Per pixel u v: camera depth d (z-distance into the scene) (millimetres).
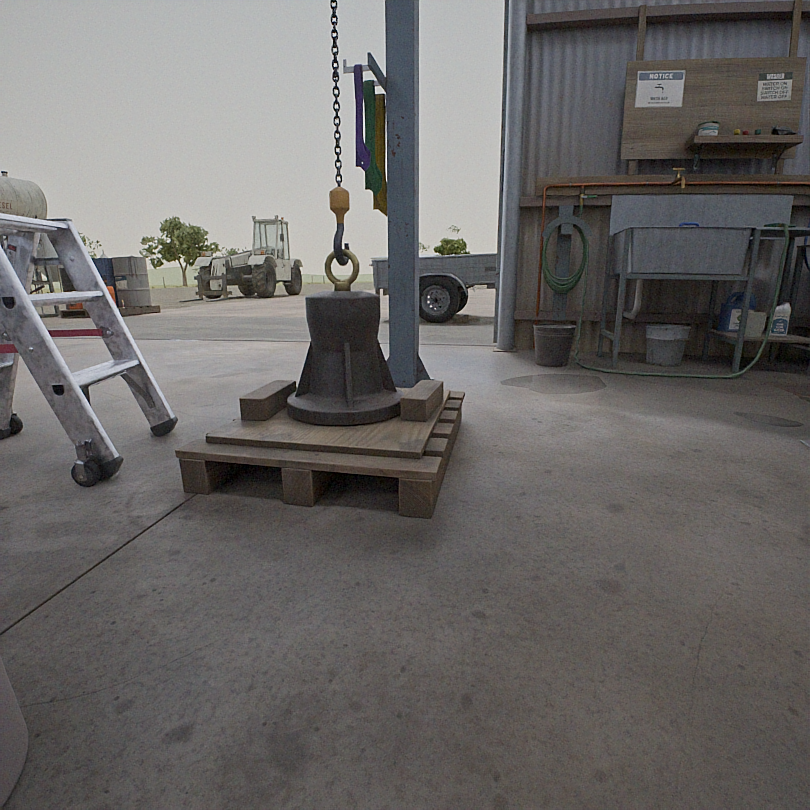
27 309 1153
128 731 554
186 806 470
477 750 537
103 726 559
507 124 3160
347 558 931
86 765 508
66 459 1448
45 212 8427
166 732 556
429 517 1081
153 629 731
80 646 690
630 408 1988
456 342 4071
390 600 807
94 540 987
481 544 977
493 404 2067
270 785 496
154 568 893
